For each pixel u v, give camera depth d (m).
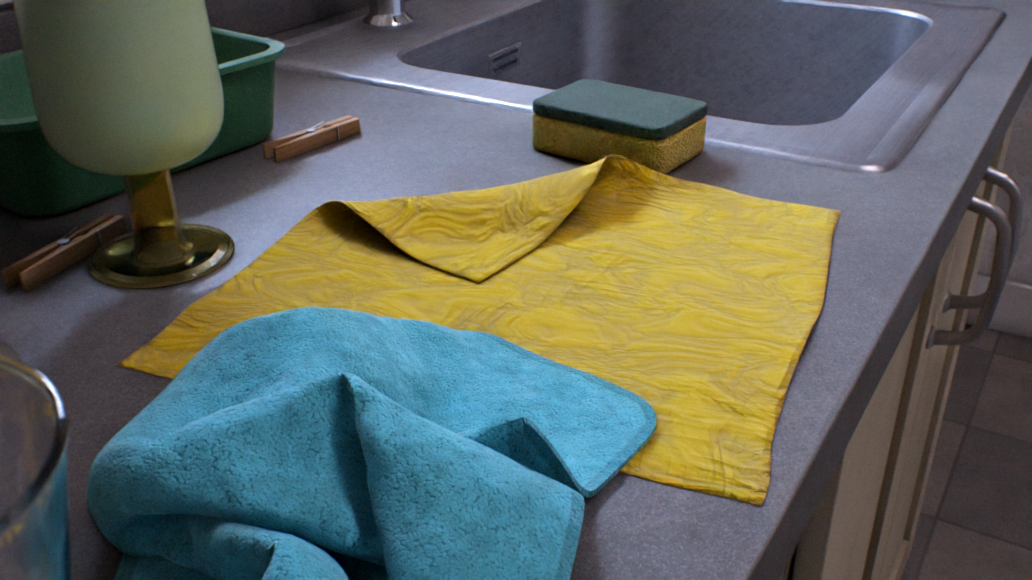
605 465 0.347
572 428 0.366
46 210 0.541
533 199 0.528
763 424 0.372
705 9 1.060
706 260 0.492
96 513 0.297
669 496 0.337
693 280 0.474
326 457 0.296
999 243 0.773
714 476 0.345
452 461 0.287
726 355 0.415
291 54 0.837
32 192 0.533
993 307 0.797
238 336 0.345
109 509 0.291
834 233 0.520
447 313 0.448
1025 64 0.798
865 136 0.644
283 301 0.459
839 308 0.450
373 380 0.341
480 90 0.741
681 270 0.483
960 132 0.657
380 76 0.771
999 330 2.198
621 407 0.377
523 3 1.004
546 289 0.467
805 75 1.030
